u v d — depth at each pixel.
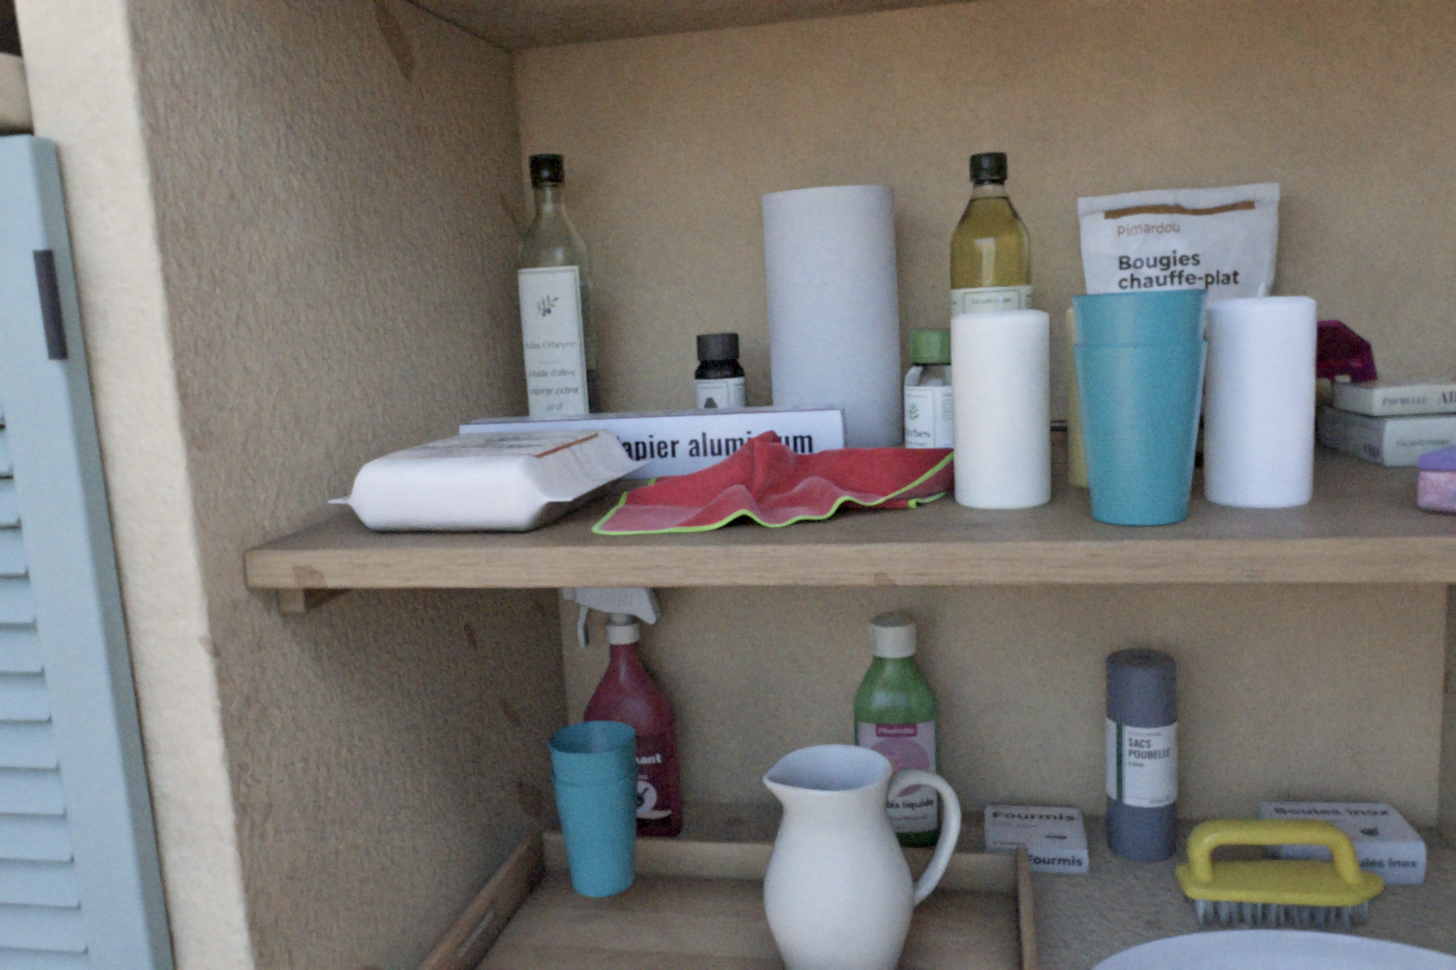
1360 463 0.799
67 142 0.647
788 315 0.998
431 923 0.949
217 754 0.695
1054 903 1.014
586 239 1.184
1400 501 0.667
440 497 0.716
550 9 1.007
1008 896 1.009
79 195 0.651
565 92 1.163
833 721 1.217
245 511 0.721
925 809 1.116
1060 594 1.148
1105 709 1.158
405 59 0.939
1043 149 1.083
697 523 0.699
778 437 0.807
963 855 1.019
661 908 1.022
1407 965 0.860
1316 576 0.591
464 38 1.051
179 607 0.683
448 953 0.902
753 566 0.650
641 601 1.139
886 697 1.103
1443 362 1.046
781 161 1.132
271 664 0.744
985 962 0.913
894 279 1.010
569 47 1.155
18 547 0.680
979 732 1.188
